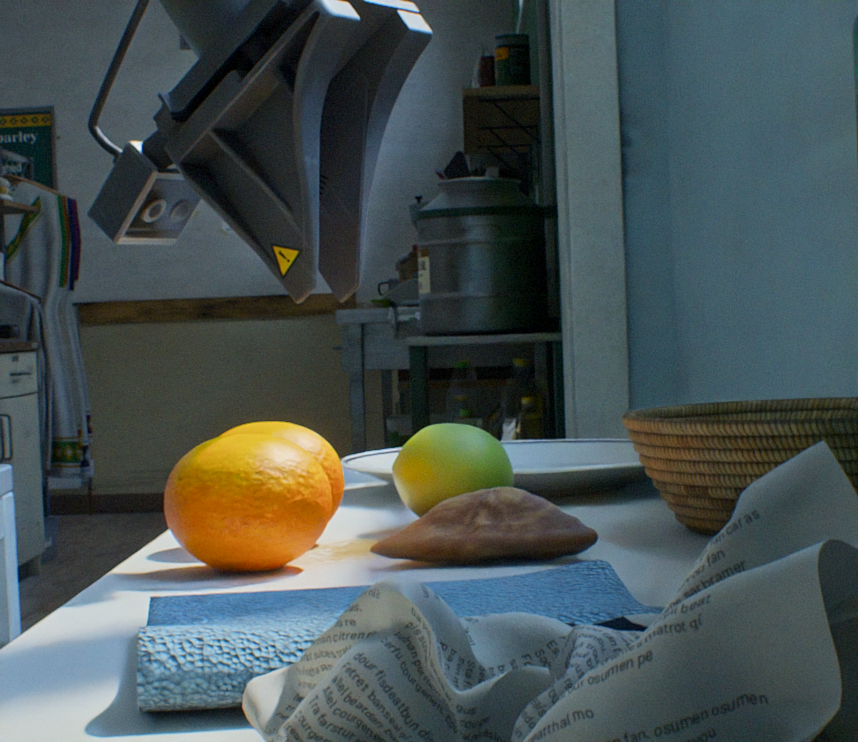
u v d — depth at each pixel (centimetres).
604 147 219.1
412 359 447.1
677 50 206.6
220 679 44.2
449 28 823.3
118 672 51.5
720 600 29.2
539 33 502.9
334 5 72.0
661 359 221.3
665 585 64.3
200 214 829.0
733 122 166.2
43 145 828.7
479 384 704.6
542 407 507.9
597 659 33.2
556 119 229.6
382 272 828.2
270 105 75.1
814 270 130.0
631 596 56.7
